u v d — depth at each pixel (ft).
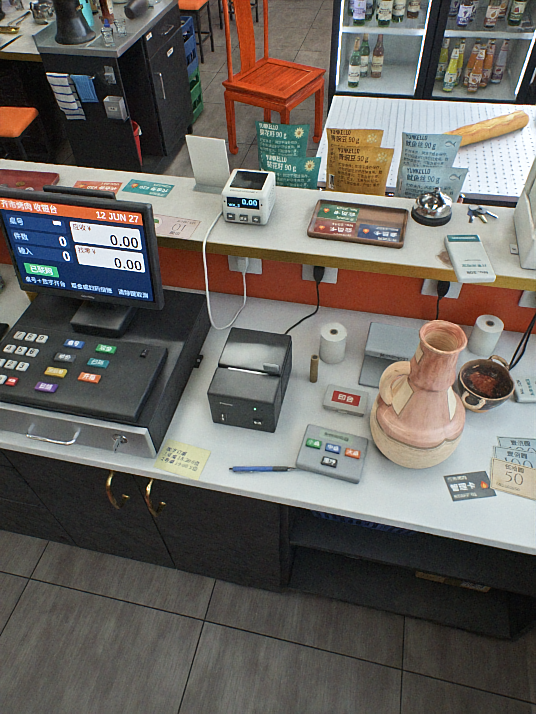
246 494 3.358
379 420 3.154
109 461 3.481
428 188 3.874
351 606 5.282
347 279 4.149
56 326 3.882
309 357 4.042
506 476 3.318
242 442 3.548
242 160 11.355
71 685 4.905
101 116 9.338
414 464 3.155
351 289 4.217
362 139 4.265
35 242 3.431
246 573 4.867
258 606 5.307
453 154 4.180
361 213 3.691
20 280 3.658
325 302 4.387
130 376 3.446
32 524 5.209
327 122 5.852
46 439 3.383
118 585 5.486
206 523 4.155
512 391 3.438
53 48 8.604
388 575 5.130
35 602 5.401
